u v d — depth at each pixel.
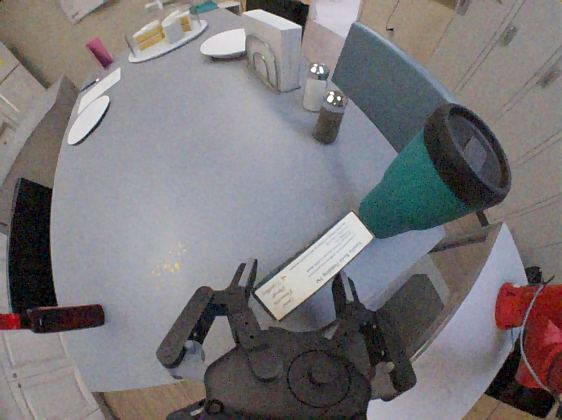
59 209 0.256
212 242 0.237
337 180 0.259
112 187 0.264
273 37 0.211
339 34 1.665
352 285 0.141
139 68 0.383
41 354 0.373
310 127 0.286
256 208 0.249
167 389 0.729
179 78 0.342
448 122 0.078
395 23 0.974
